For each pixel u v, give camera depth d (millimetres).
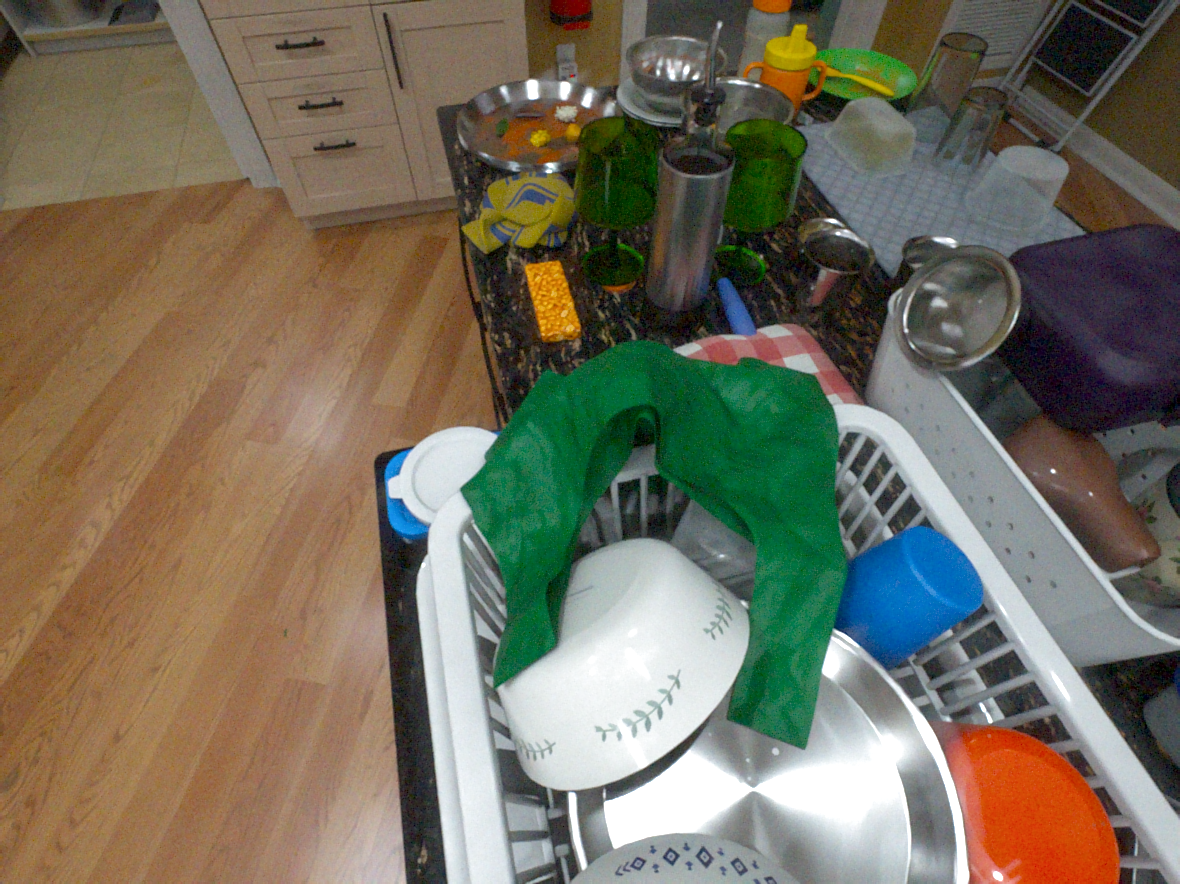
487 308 692
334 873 1135
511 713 315
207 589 1450
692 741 324
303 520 1557
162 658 1357
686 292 615
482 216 734
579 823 289
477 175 845
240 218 2281
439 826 406
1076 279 463
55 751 1249
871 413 452
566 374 636
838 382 616
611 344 661
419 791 417
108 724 1279
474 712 331
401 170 2059
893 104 967
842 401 600
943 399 499
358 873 1136
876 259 740
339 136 1922
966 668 392
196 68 2087
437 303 2024
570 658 291
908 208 799
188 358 1875
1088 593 408
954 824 287
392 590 500
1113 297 450
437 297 2040
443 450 559
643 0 2213
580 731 286
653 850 266
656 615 295
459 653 349
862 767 316
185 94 2818
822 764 317
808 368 619
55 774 1225
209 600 1435
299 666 1350
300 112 1846
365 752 1252
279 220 2276
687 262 584
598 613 310
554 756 296
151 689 1320
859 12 2465
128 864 1141
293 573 1475
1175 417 447
